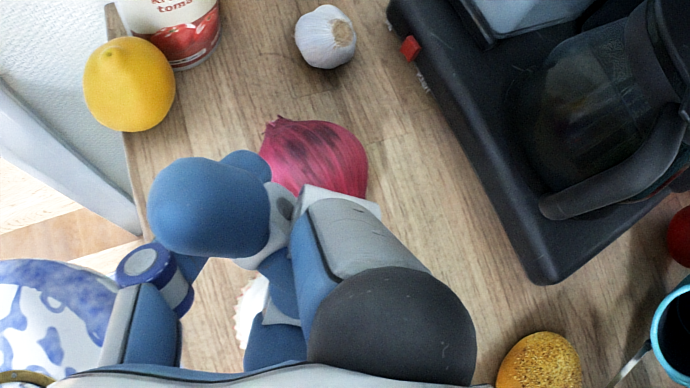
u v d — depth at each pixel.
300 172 0.222
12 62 0.315
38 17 0.284
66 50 0.338
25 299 0.321
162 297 0.096
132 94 0.224
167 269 0.102
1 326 0.307
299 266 0.062
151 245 0.109
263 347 0.107
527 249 0.282
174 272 0.105
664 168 0.158
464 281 0.298
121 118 0.233
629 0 0.272
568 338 0.302
